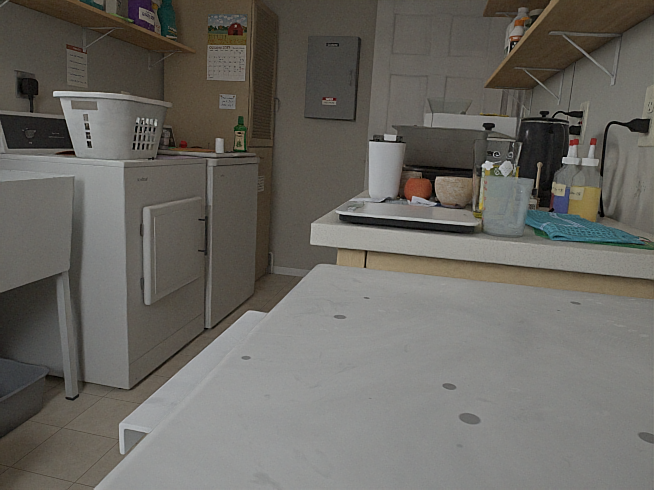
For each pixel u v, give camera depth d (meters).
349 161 3.596
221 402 0.319
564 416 0.327
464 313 0.528
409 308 0.533
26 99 2.135
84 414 1.774
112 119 1.801
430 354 0.416
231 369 0.366
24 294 1.948
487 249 0.707
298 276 3.825
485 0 3.090
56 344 1.961
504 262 0.705
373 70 3.283
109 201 1.792
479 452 0.282
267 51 3.312
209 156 2.482
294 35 3.507
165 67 3.172
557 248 0.687
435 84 3.236
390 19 3.205
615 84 1.178
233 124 3.152
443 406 0.331
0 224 1.423
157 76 3.145
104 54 2.615
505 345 0.445
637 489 0.255
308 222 3.743
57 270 1.692
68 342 1.805
